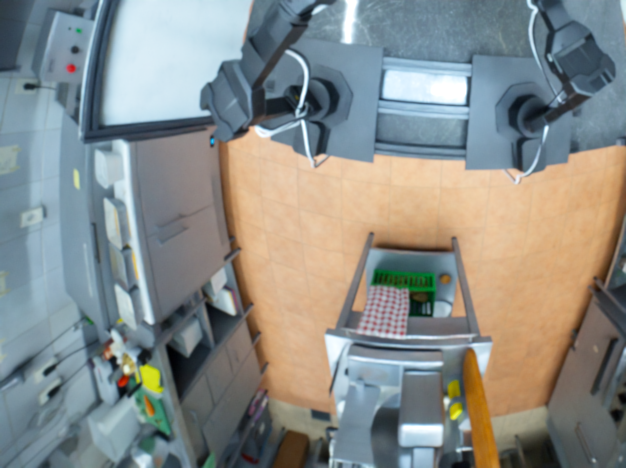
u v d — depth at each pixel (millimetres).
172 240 470
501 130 652
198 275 496
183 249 504
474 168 625
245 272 894
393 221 1206
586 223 1187
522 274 1064
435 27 790
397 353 309
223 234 883
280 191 1203
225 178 1169
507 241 1169
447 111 685
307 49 704
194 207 723
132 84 274
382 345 338
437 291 888
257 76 237
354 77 689
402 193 1272
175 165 702
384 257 966
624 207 1204
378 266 940
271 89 665
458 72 713
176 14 432
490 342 352
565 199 1261
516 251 1139
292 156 1292
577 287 971
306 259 1041
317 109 551
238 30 718
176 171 694
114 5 222
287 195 1200
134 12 292
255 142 1291
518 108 616
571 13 825
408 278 873
